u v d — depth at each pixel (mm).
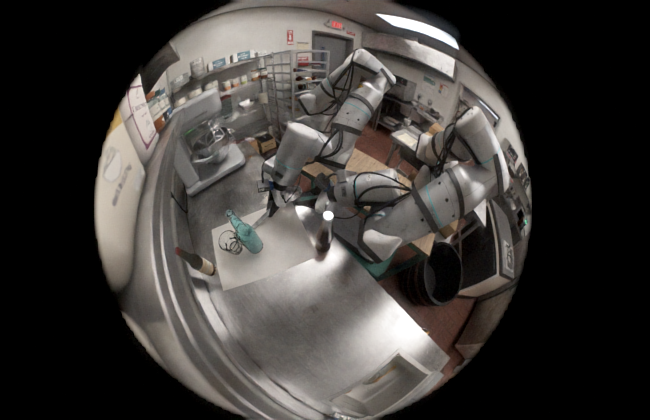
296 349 371
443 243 1033
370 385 320
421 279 919
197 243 584
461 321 775
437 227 244
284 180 493
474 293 763
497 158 98
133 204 65
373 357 330
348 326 424
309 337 402
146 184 95
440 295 955
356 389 314
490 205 781
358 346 371
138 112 66
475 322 491
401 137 1129
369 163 962
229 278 512
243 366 249
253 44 967
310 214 686
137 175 77
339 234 1336
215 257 557
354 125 437
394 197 380
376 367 296
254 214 681
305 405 171
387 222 338
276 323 429
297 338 399
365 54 285
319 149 492
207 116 538
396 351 326
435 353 250
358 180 436
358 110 409
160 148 142
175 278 71
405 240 313
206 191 763
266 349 360
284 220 667
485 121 92
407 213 293
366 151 2431
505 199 826
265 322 428
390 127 2573
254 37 870
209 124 627
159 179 105
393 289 1250
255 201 723
